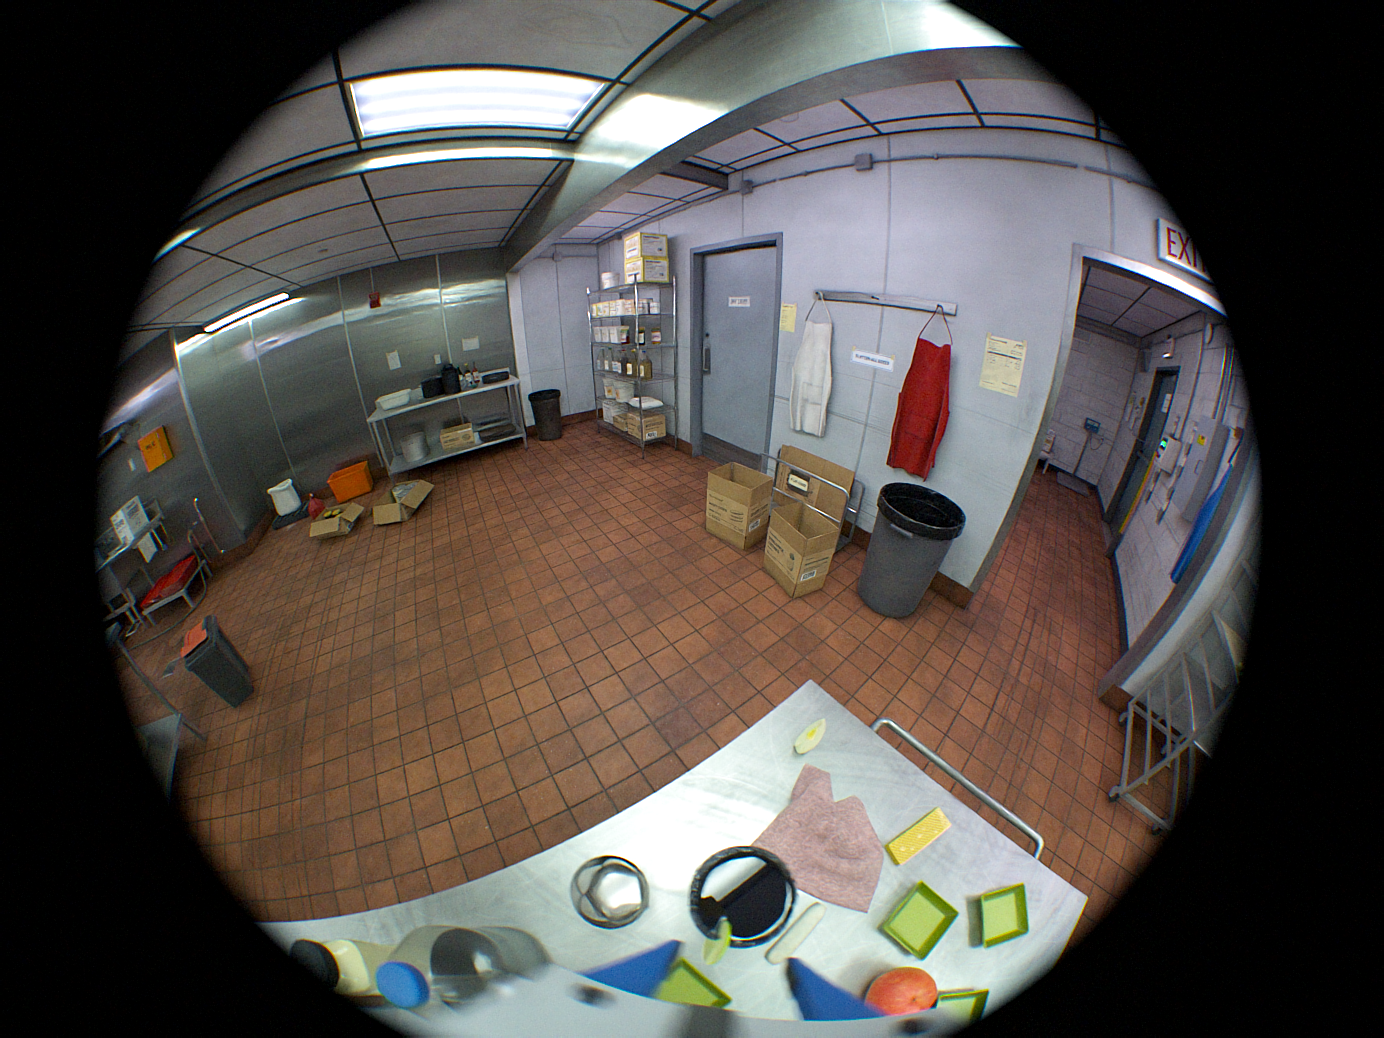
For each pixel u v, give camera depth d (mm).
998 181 816
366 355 2982
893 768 424
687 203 2495
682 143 934
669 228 2822
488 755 1182
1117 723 860
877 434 2033
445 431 3691
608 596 2048
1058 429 3702
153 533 1219
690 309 3042
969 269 1182
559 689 1502
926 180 1098
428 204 1614
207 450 1634
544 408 4185
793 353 2345
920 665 1518
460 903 251
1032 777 865
